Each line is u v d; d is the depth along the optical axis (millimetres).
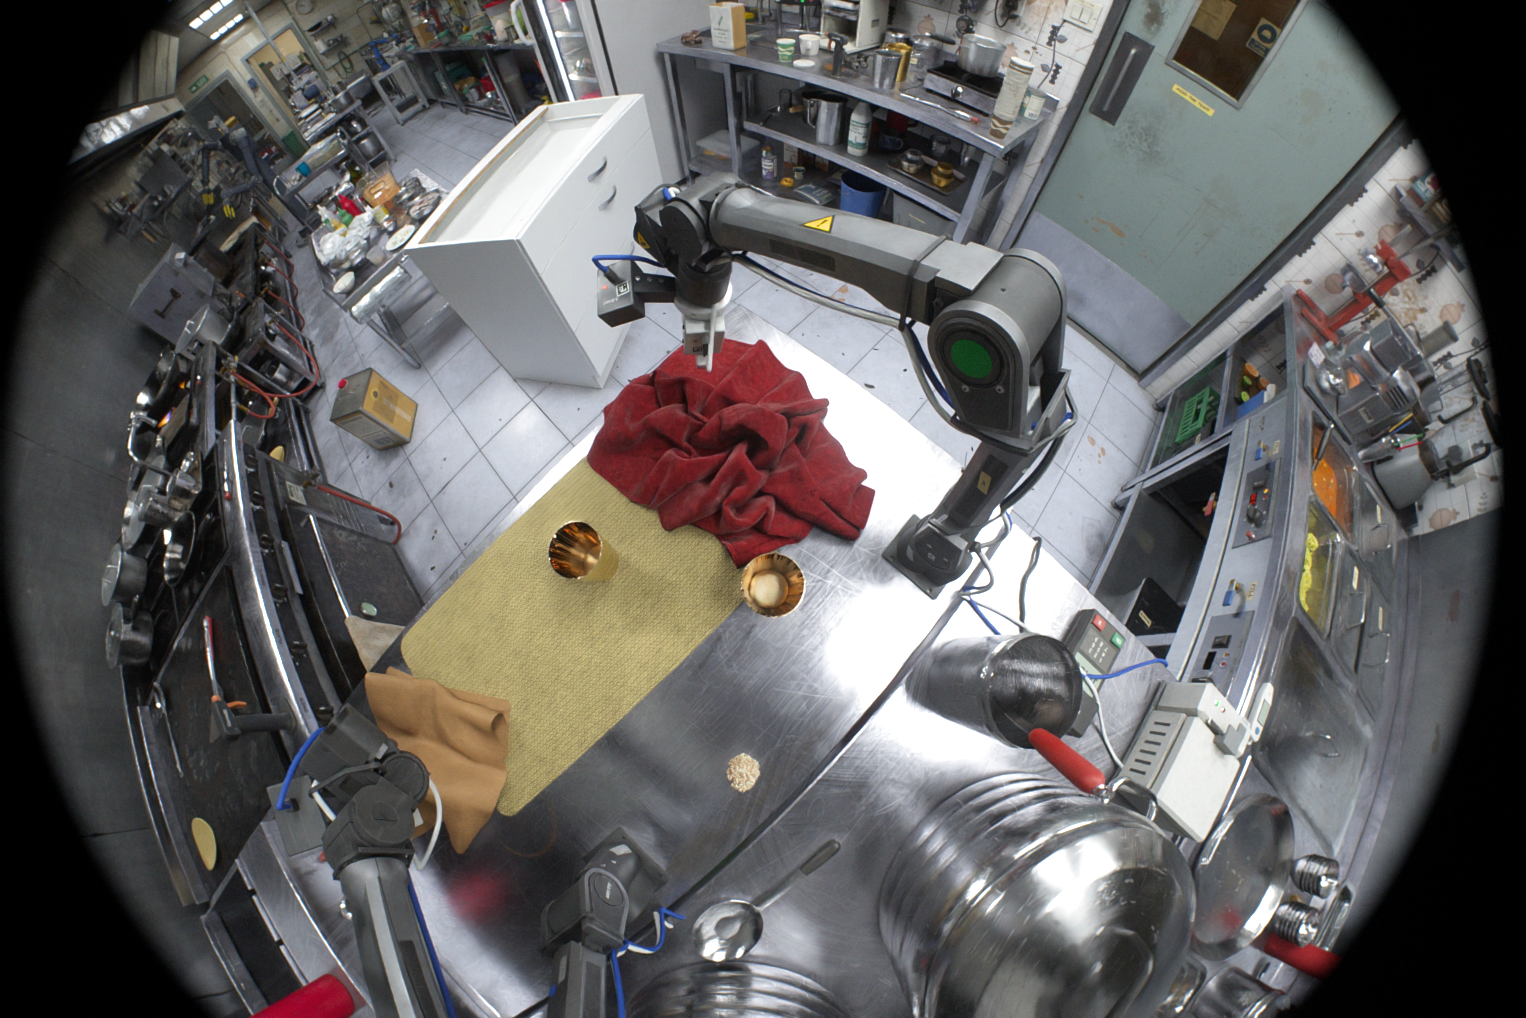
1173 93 757
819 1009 312
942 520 434
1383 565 439
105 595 486
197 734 495
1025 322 191
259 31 2267
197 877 350
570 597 568
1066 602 528
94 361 730
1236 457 800
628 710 513
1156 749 390
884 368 1741
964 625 531
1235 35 870
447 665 537
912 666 520
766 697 516
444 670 535
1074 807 310
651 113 1770
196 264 1309
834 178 1894
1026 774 437
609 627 552
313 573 863
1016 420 223
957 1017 202
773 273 330
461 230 1244
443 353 1939
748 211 293
